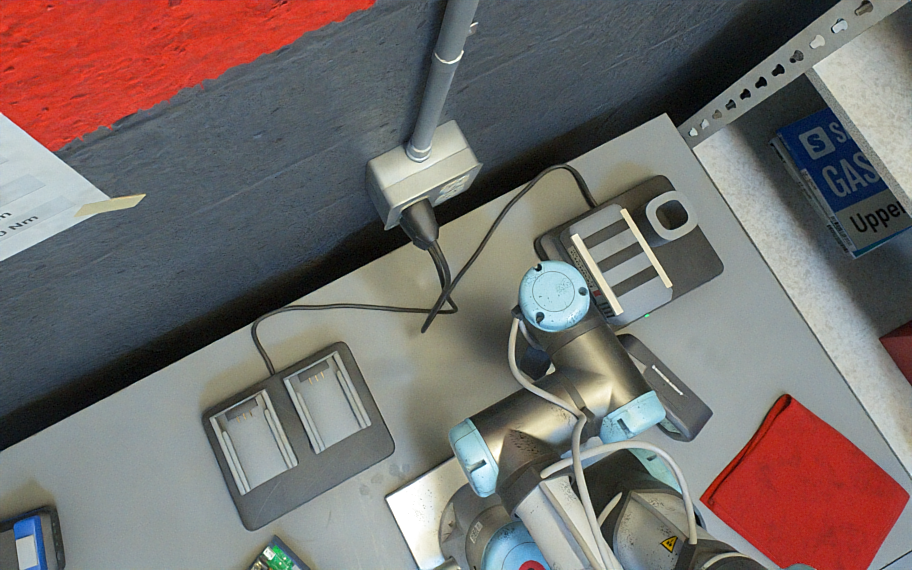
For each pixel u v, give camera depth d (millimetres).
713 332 998
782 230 1112
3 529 893
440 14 493
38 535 877
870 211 1092
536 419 647
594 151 1069
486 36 576
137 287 754
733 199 1125
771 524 926
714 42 1065
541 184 1054
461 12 448
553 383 666
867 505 932
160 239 645
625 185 1055
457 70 617
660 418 648
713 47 1097
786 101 1170
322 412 923
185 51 378
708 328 1000
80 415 962
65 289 644
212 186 585
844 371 1056
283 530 926
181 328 1085
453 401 971
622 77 975
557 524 598
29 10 293
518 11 560
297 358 984
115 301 763
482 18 537
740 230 1038
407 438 957
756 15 1032
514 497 618
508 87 745
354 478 944
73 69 344
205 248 744
